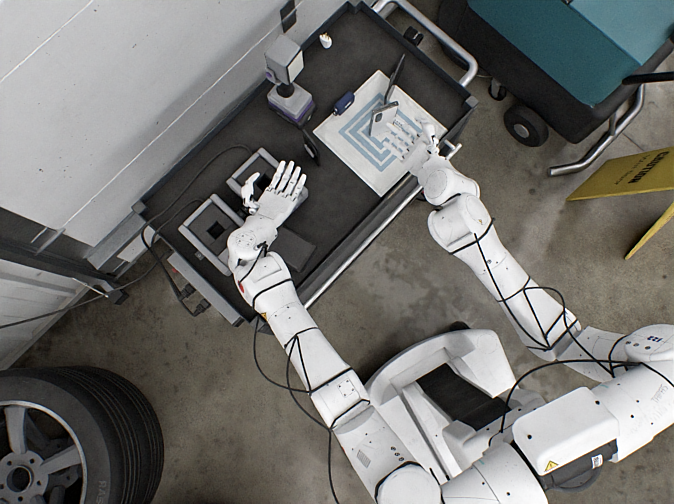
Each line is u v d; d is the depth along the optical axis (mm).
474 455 1103
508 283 1115
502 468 821
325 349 1076
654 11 1668
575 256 2295
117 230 1938
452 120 1531
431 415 1626
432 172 1156
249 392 2197
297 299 1155
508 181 2354
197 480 2137
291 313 1117
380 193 1492
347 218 1480
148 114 1576
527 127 2240
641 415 822
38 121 1256
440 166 1158
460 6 2388
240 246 1181
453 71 2445
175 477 2139
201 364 2217
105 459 1687
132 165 1709
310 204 1488
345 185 1497
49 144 1341
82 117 1364
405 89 1547
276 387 2200
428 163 1186
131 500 1810
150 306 2259
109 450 1697
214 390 2198
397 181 1498
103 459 1686
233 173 1503
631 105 2415
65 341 2234
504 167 2365
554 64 1922
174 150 1848
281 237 1397
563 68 1903
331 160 1510
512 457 828
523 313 1119
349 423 1026
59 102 1264
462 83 1522
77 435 1706
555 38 1825
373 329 2241
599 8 1670
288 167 1350
